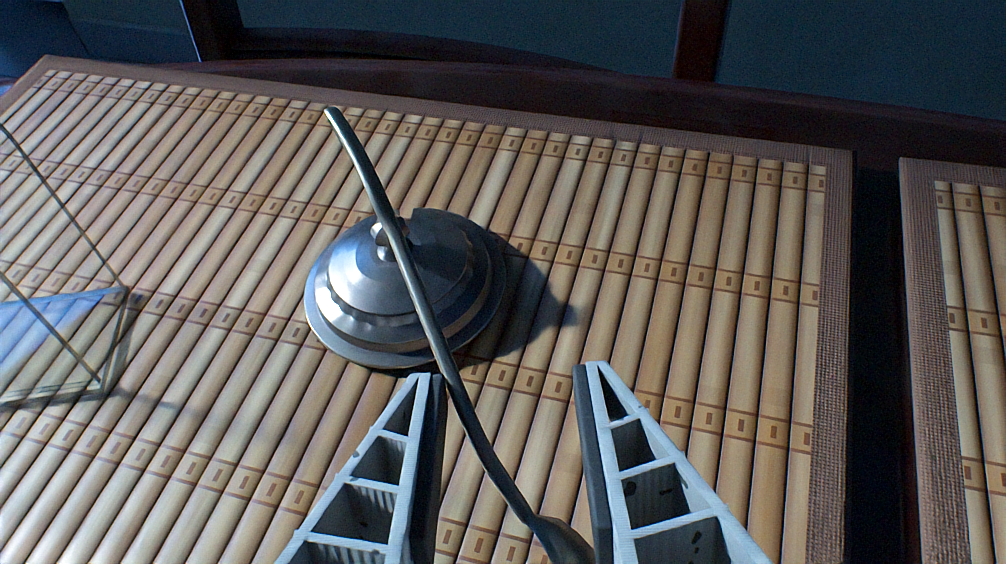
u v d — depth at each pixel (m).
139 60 1.808
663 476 0.093
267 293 0.321
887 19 1.176
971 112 1.247
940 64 1.203
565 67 0.551
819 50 1.250
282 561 0.083
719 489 0.251
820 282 0.300
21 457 0.282
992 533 0.235
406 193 0.352
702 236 0.320
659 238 0.322
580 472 0.259
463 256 0.299
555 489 0.256
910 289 0.294
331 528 0.091
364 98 0.400
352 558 0.085
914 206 0.320
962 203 0.319
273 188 0.362
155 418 0.287
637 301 0.302
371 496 0.093
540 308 0.304
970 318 0.284
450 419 0.276
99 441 0.283
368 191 0.125
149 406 0.291
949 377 0.269
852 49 1.231
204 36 0.604
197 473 0.271
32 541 0.261
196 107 0.408
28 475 0.277
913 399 0.267
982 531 0.235
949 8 1.135
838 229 0.316
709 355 0.283
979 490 0.243
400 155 0.369
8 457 0.282
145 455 0.278
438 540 0.249
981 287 0.292
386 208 0.125
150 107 0.412
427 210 0.317
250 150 0.382
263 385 0.292
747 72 1.323
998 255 0.301
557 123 0.374
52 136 0.403
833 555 0.235
